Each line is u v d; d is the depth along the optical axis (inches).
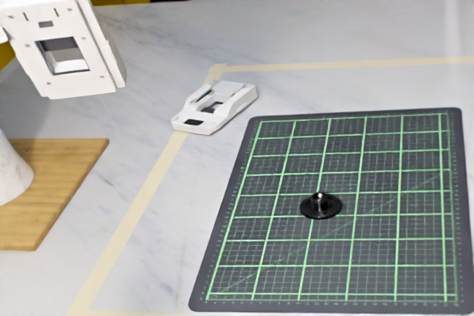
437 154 43.87
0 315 38.53
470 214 39.41
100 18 68.20
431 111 47.61
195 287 37.88
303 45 57.89
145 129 51.30
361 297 35.65
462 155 43.43
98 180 47.14
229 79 55.26
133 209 44.13
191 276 38.74
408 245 38.05
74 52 63.12
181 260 39.86
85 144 49.98
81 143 50.16
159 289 38.32
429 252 37.42
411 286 35.75
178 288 38.17
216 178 45.42
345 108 49.64
